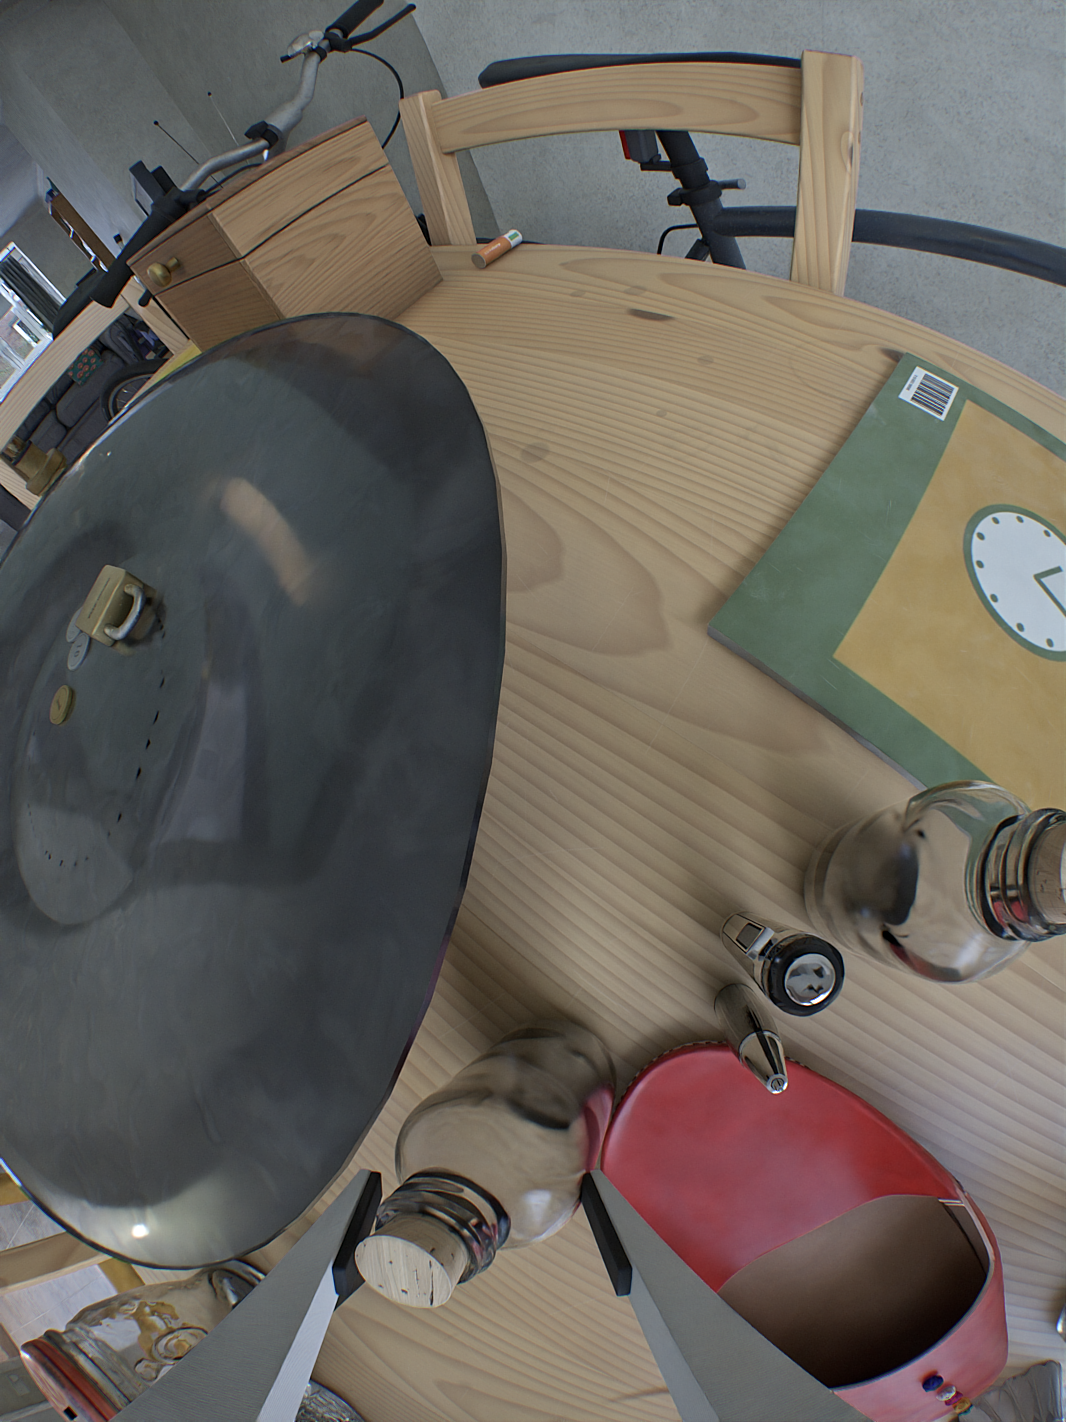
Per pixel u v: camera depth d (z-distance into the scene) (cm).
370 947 9.3
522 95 22.1
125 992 12.8
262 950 10.5
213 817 14.1
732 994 11.6
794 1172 9.4
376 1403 7.1
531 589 19.4
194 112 96.1
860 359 19.5
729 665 16.2
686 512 18.8
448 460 13.5
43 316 361.6
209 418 23.1
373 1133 13.4
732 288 23.8
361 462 15.5
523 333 26.4
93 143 81.0
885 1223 7.6
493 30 37.6
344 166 20.9
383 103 78.2
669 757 15.8
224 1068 9.4
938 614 14.1
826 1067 10.9
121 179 104.2
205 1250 6.8
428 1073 13.9
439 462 13.6
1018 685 12.4
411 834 9.9
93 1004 13.2
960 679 13.2
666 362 22.3
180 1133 8.9
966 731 12.6
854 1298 6.4
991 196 24.7
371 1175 6.5
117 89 66.9
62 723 21.3
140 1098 10.0
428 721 10.7
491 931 15.3
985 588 13.8
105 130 79.9
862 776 13.8
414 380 15.8
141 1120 9.5
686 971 13.3
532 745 17.2
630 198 62.5
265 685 14.9
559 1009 13.8
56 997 14.0
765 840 14.0
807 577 15.9
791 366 20.3
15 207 199.8
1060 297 27.8
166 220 32.6
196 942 12.1
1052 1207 5.0
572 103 21.4
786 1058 11.1
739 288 23.7
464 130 26.4
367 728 11.3
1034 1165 6.4
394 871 9.7
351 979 9.1
